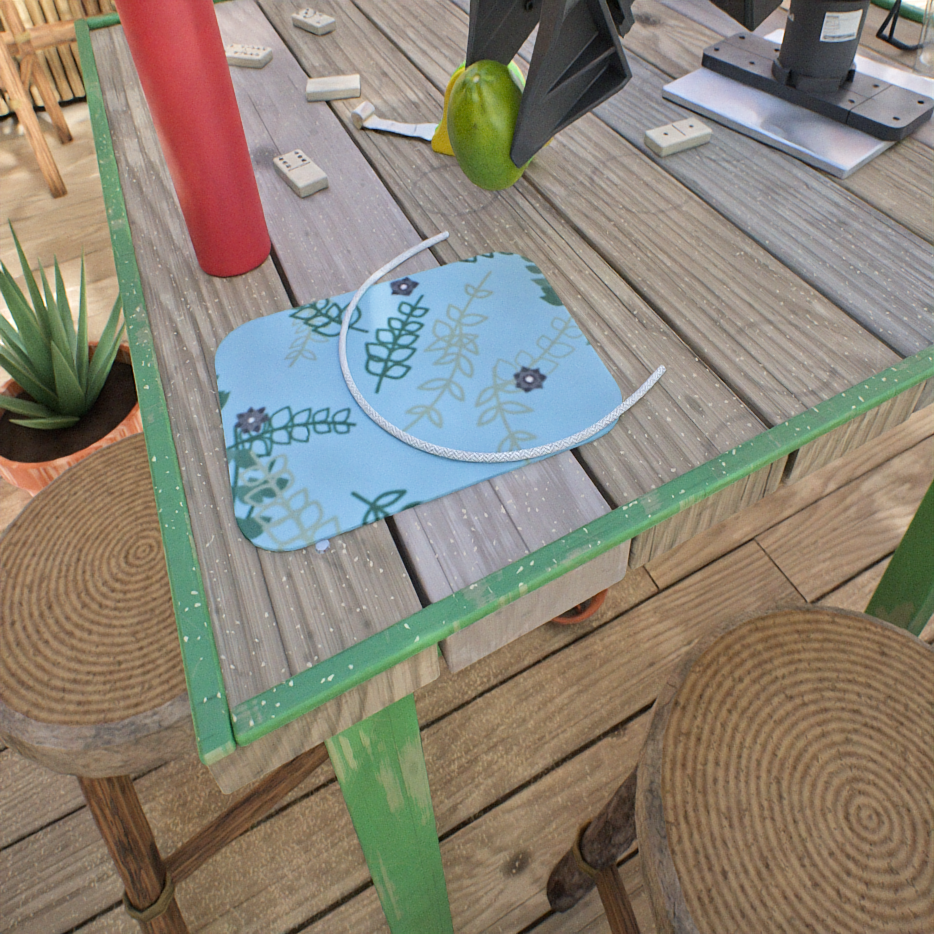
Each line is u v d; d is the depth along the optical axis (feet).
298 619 1.020
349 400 1.297
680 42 2.367
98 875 3.137
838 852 1.672
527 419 1.250
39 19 7.824
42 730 1.936
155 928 2.442
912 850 1.670
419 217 1.712
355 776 1.359
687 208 1.697
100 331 5.642
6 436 3.846
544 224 1.673
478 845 3.162
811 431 1.184
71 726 1.931
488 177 1.430
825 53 1.883
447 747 3.446
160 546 2.307
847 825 1.709
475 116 1.349
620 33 1.324
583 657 3.723
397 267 1.576
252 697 0.919
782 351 1.355
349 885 3.079
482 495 1.152
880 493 4.350
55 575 2.249
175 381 1.359
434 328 1.423
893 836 1.690
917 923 1.577
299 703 0.910
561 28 1.243
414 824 1.608
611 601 3.929
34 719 1.947
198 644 0.966
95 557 2.288
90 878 3.130
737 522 4.247
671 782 1.786
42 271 3.354
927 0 9.804
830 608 2.099
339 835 3.209
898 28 2.388
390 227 1.684
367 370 1.348
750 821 1.722
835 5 1.814
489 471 1.176
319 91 2.137
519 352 1.367
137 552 2.295
